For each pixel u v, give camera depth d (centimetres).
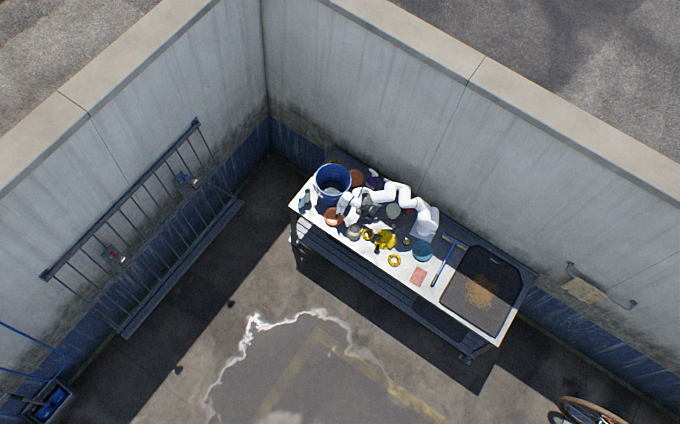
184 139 360.3
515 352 460.0
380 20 306.1
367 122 386.3
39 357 363.6
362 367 445.4
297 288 469.8
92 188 309.0
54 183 278.5
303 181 514.5
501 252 409.7
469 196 380.9
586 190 306.3
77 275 347.2
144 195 363.7
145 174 347.2
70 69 549.8
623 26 631.8
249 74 396.8
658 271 322.4
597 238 332.7
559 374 454.8
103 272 374.1
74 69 550.2
